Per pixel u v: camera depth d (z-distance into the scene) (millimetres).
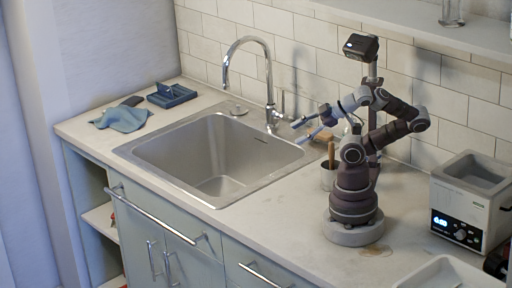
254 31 2881
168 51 3250
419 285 2001
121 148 2777
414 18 2155
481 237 2065
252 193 2461
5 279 3270
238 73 3043
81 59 2982
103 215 3163
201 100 3090
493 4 2105
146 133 2872
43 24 2827
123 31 3071
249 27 2894
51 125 2983
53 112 2971
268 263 2267
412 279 1981
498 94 2192
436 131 2414
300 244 2209
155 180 2572
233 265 2414
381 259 2123
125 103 3078
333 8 2274
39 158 3141
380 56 2472
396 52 2417
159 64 3240
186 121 2931
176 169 2941
